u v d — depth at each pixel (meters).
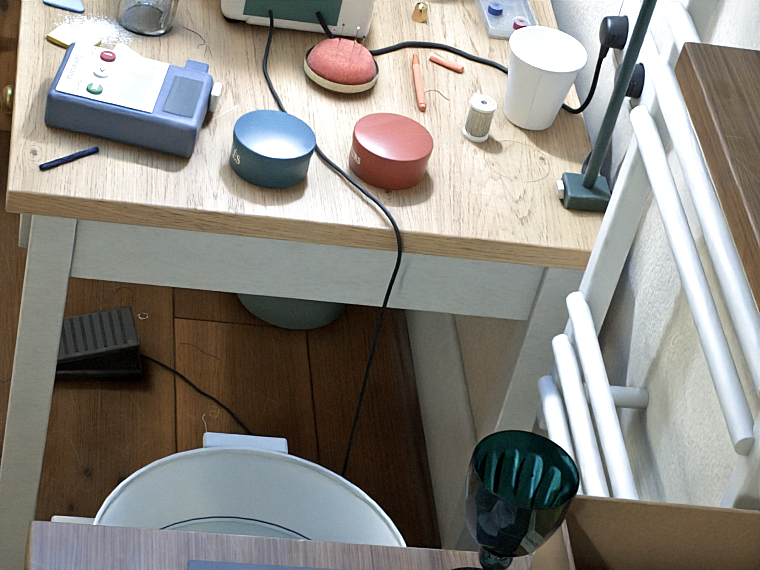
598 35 2.435
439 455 2.941
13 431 2.323
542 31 2.341
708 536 1.603
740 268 1.722
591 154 2.223
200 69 2.268
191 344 3.090
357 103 2.313
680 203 1.885
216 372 3.055
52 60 2.254
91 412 2.936
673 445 2.050
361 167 2.195
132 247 2.180
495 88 2.396
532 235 2.190
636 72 2.226
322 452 2.971
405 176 2.191
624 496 1.923
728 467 1.902
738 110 1.242
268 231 2.132
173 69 2.209
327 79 2.301
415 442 3.028
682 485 2.015
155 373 3.026
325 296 2.250
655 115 1.989
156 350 3.065
